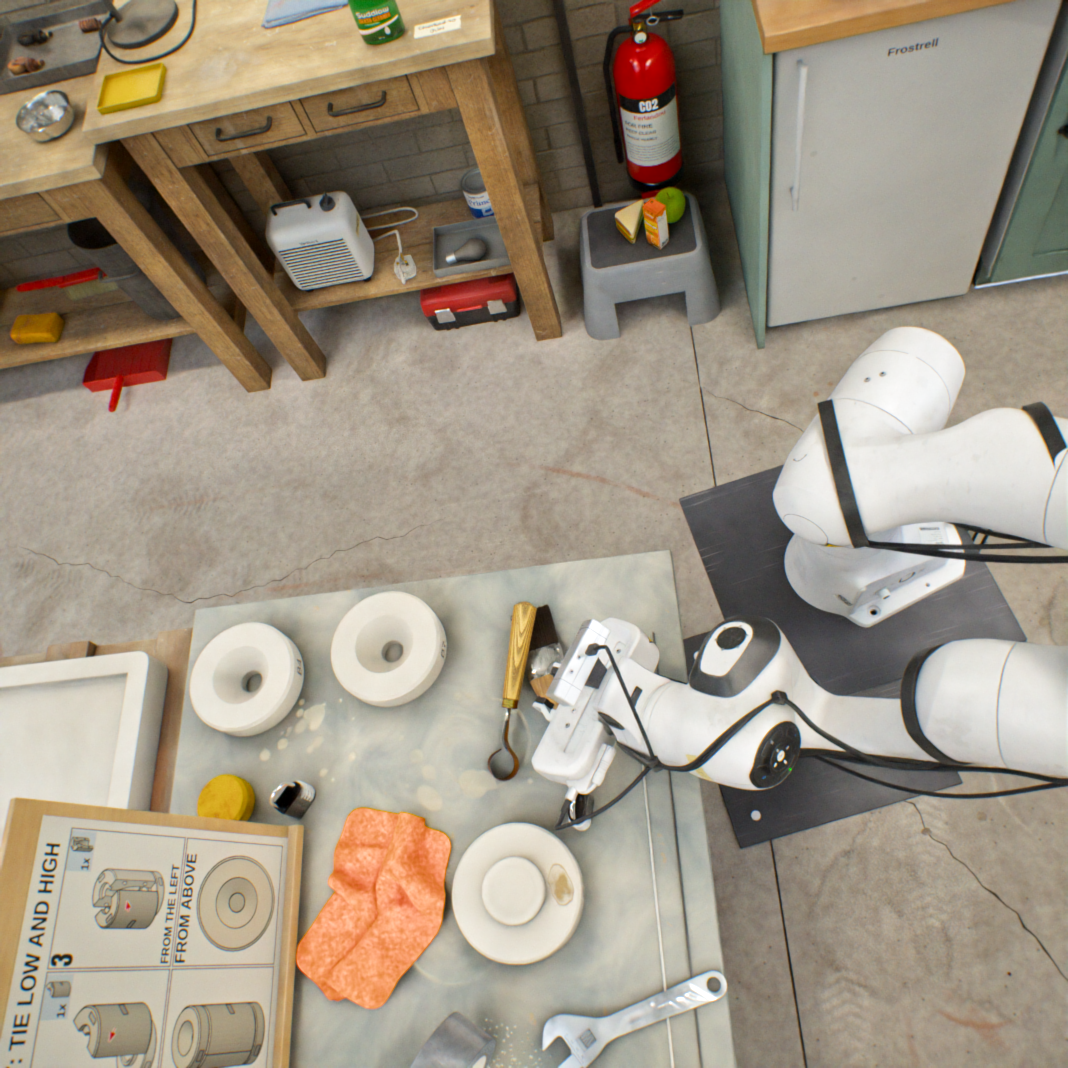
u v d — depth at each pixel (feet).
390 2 5.347
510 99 7.215
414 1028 3.369
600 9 6.947
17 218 6.589
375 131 7.848
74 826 3.105
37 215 6.572
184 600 7.745
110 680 4.262
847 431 2.883
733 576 4.097
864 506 2.821
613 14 6.987
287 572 7.647
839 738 3.112
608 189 8.534
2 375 9.415
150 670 4.205
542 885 3.344
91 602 7.941
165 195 6.475
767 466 7.126
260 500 8.028
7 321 8.669
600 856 3.490
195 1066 3.155
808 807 5.961
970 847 5.699
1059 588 6.258
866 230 6.560
